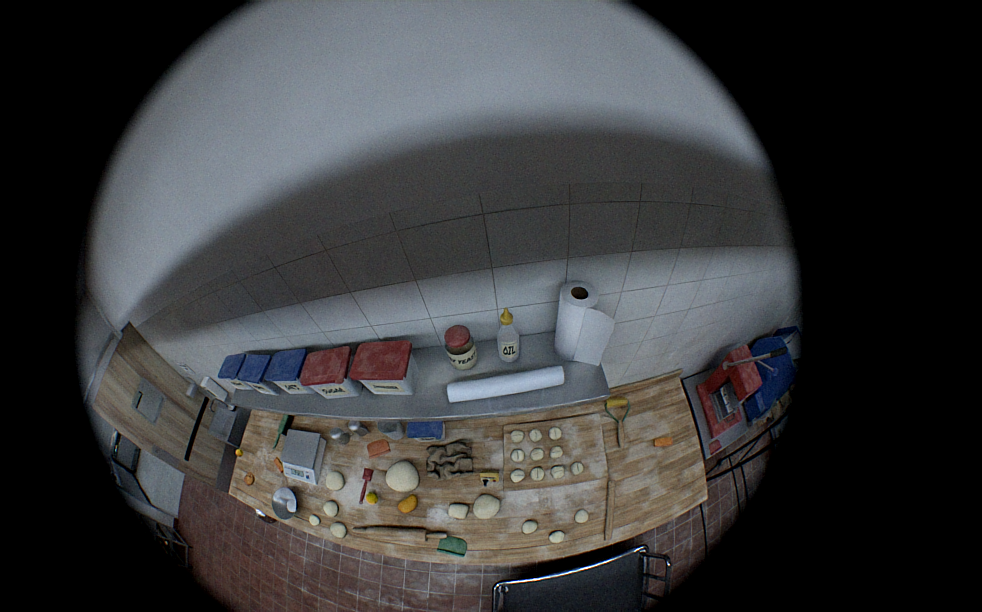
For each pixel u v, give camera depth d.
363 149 0.441
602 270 0.615
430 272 0.665
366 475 1.160
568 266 0.619
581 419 1.081
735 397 0.665
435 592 1.122
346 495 1.099
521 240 0.579
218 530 1.482
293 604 0.943
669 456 0.773
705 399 0.874
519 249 0.598
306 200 0.521
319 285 0.714
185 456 1.377
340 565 1.349
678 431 0.831
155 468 2.101
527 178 0.469
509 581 0.950
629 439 0.935
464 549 0.810
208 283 0.721
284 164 0.450
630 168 0.404
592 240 0.555
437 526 0.920
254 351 1.031
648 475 0.767
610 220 0.507
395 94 0.358
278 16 0.171
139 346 1.167
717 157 0.282
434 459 1.121
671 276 0.592
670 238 0.503
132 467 1.882
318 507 1.057
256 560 1.284
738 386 0.613
